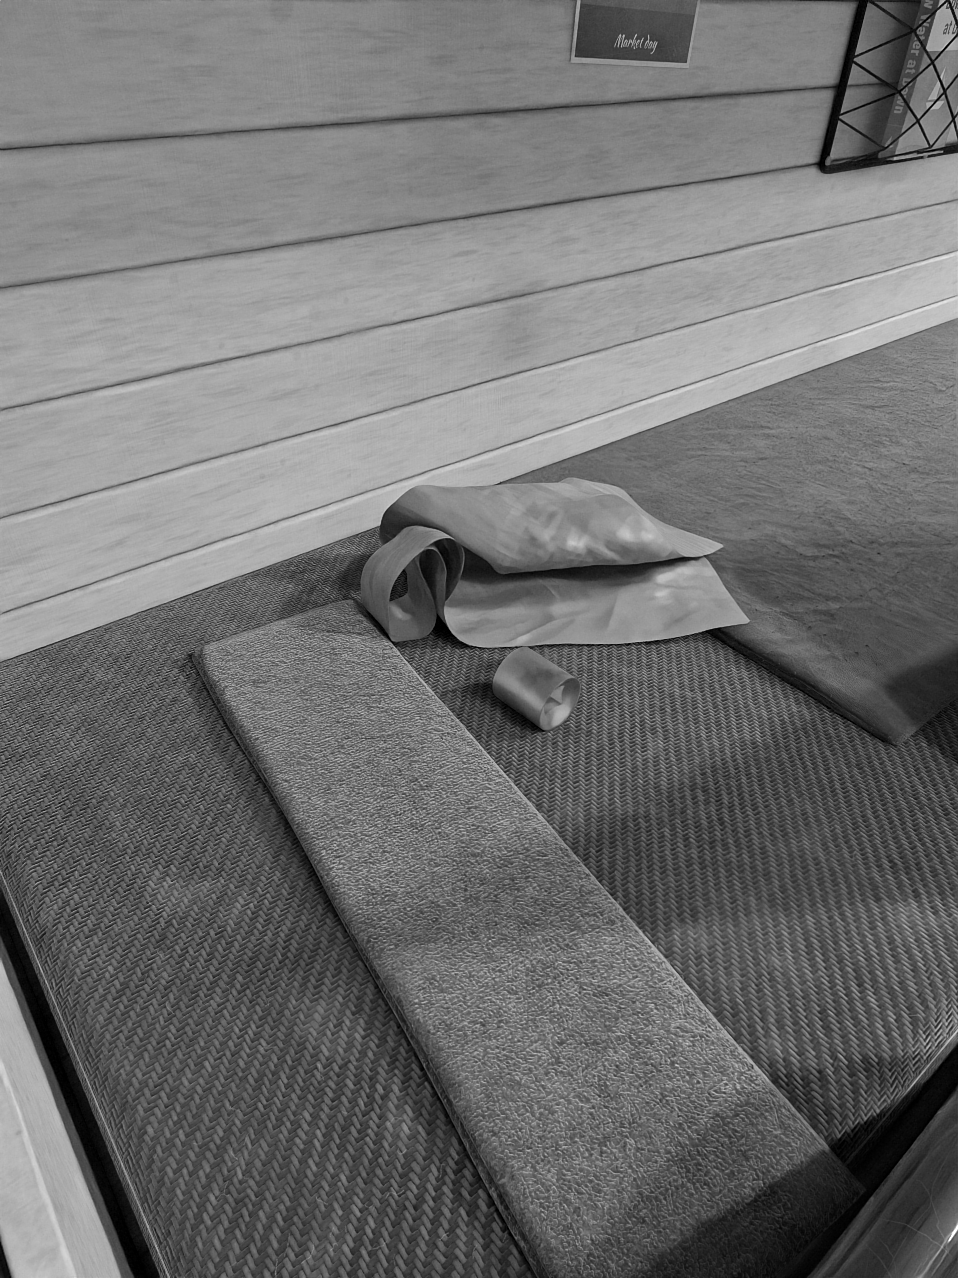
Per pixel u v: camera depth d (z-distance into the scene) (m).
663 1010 0.413
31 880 0.474
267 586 0.705
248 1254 0.338
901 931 0.460
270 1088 0.388
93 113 0.507
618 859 0.495
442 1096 0.382
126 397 0.604
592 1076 0.386
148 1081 0.389
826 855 0.500
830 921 0.465
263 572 0.721
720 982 0.435
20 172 0.500
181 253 0.579
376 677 0.602
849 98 0.935
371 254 0.668
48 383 0.567
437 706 0.584
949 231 1.220
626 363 0.924
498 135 0.686
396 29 0.593
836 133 0.951
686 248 0.892
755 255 0.970
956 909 0.472
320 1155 0.367
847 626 0.660
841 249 1.072
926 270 1.236
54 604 0.650
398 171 0.647
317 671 0.605
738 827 0.515
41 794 0.523
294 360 0.673
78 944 0.443
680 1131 0.367
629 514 0.648
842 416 0.985
